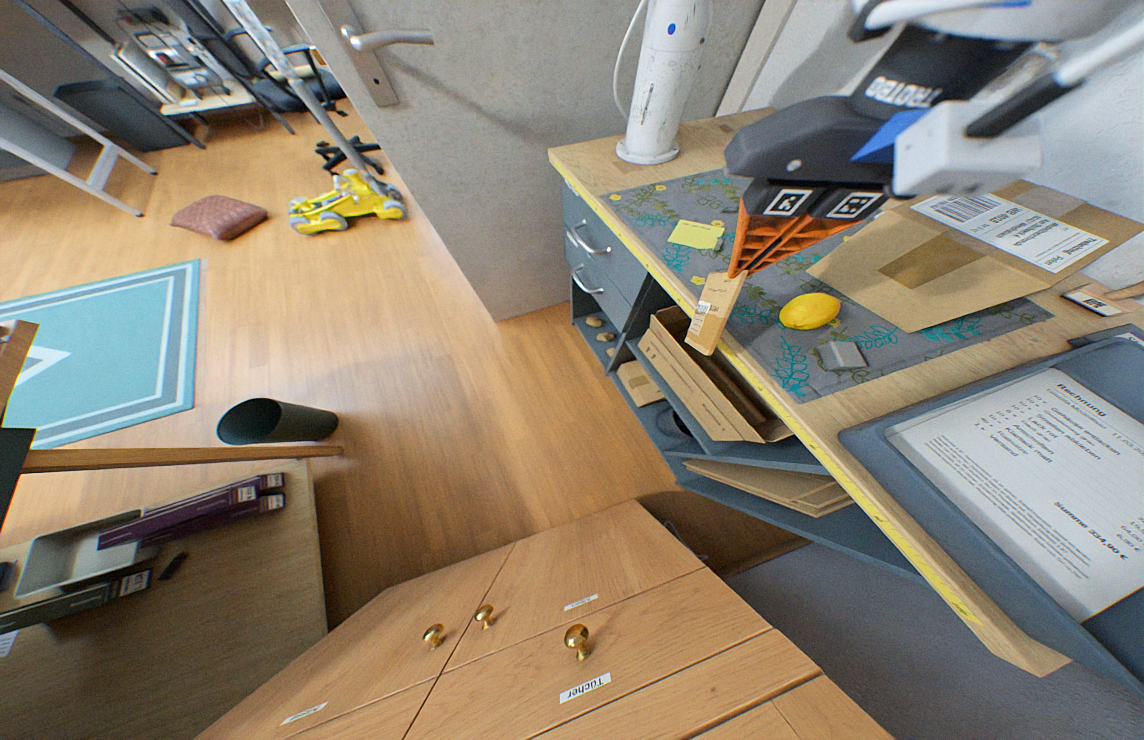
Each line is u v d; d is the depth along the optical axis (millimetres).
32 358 1325
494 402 1187
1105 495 255
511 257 979
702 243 421
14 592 734
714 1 521
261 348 1332
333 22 399
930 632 523
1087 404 293
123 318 1423
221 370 1282
